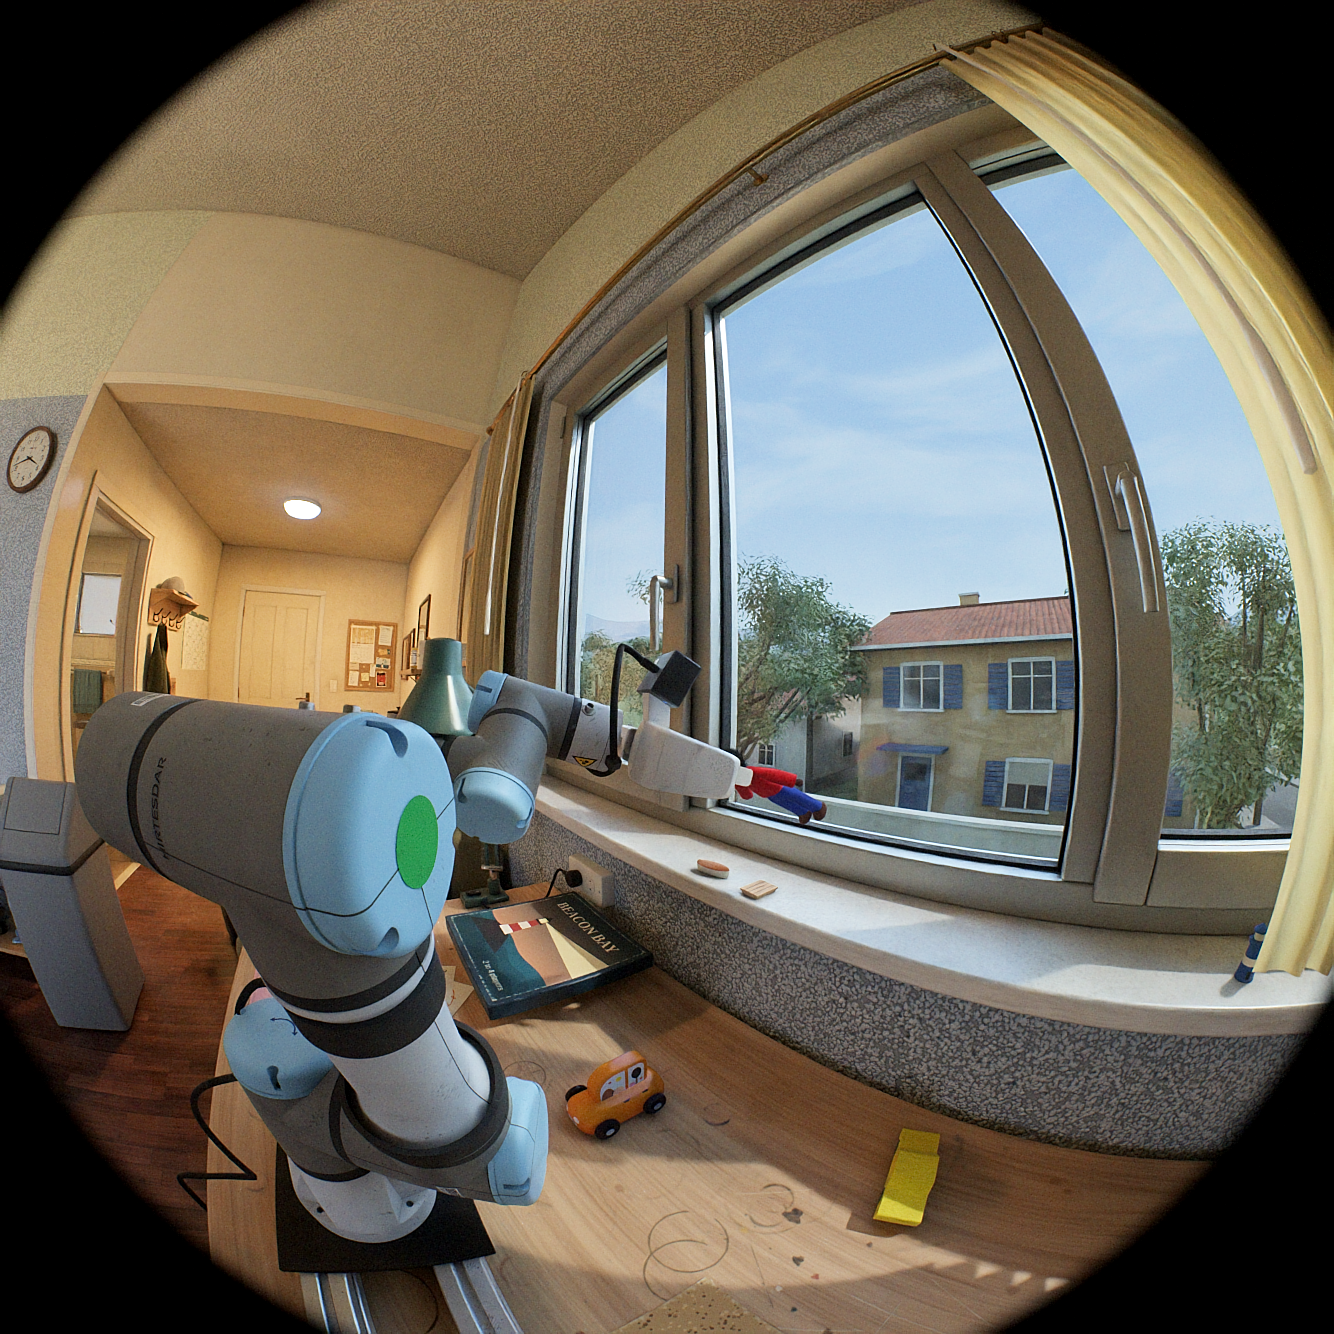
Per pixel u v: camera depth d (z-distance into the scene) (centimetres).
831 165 38.9
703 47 37.9
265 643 294.5
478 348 176.1
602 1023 46.8
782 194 47.8
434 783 12.3
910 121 25.0
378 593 371.0
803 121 34.6
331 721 9.8
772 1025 45.5
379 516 265.4
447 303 161.5
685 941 60.1
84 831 45.6
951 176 28.1
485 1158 11.1
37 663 45.4
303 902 6.9
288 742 8.5
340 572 344.3
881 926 36.3
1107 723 27.1
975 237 30.7
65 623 63.0
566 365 110.6
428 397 161.9
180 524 168.7
